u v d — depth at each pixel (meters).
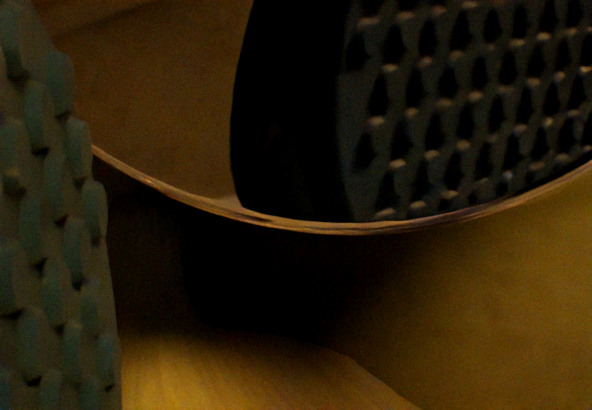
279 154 0.092
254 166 0.093
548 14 0.084
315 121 0.091
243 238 0.147
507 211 0.137
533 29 0.084
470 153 0.088
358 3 0.087
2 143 0.056
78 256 0.067
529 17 0.084
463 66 0.086
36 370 0.058
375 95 0.089
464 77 0.086
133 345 0.131
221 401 0.119
